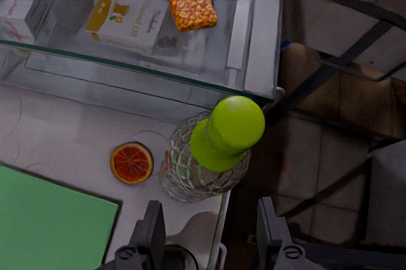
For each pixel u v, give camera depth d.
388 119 1.223
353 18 0.663
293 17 0.734
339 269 1.042
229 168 0.233
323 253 0.668
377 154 1.286
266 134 1.419
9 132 0.445
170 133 0.451
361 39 0.714
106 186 0.429
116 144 0.445
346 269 1.000
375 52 0.749
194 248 0.410
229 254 1.276
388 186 1.158
